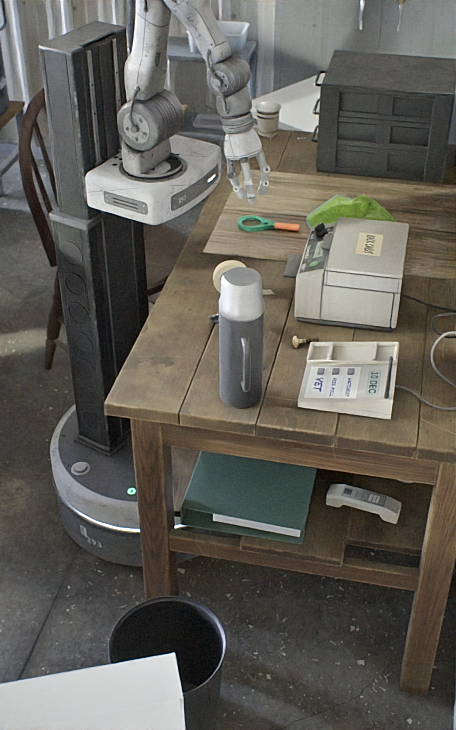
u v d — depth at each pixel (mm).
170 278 2075
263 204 2359
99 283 2102
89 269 2058
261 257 2147
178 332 1906
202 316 1954
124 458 2361
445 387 1762
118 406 1721
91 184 1928
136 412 1720
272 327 1921
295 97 3124
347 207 2265
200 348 1862
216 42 1697
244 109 1741
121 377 1785
